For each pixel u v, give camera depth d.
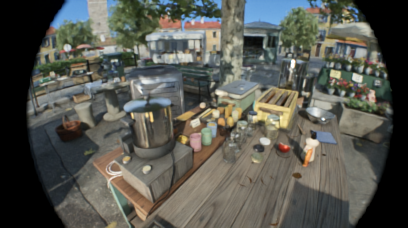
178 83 1.661
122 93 4.864
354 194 1.522
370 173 1.765
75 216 1.301
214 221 0.566
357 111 2.397
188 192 0.686
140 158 0.803
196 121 1.390
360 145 2.347
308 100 2.372
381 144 2.319
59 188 1.572
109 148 2.331
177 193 0.680
